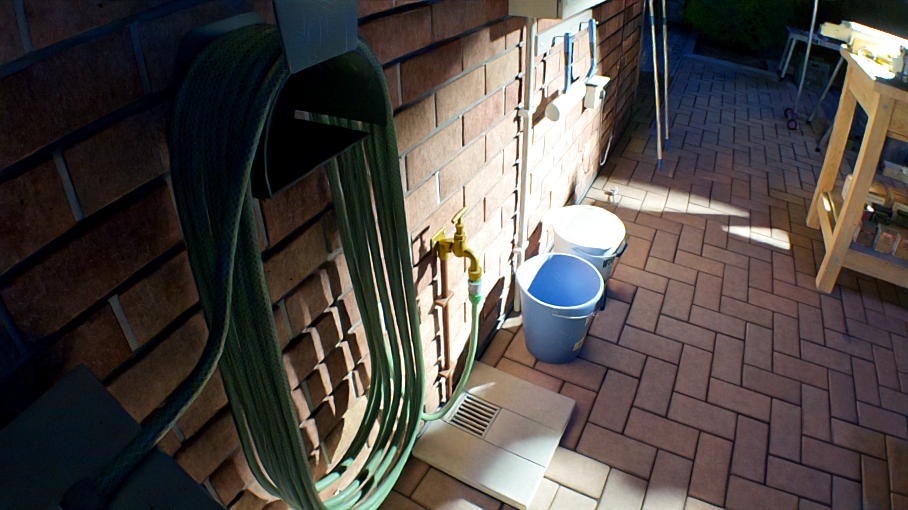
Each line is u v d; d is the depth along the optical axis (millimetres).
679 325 1726
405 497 1249
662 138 3125
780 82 4387
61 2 364
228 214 425
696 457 1284
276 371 566
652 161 2835
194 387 407
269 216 695
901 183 2642
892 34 3523
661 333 1699
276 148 594
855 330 1612
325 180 786
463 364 1545
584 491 1236
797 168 2791
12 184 368
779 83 4380
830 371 1469
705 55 4958
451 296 1264
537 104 1573
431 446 1342
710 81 4266
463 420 1423
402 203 693
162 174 533
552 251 2128
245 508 778
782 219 2289
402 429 967
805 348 1573
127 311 519
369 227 744
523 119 1461
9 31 325
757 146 3045
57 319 437
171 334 583
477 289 1170
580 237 1964
